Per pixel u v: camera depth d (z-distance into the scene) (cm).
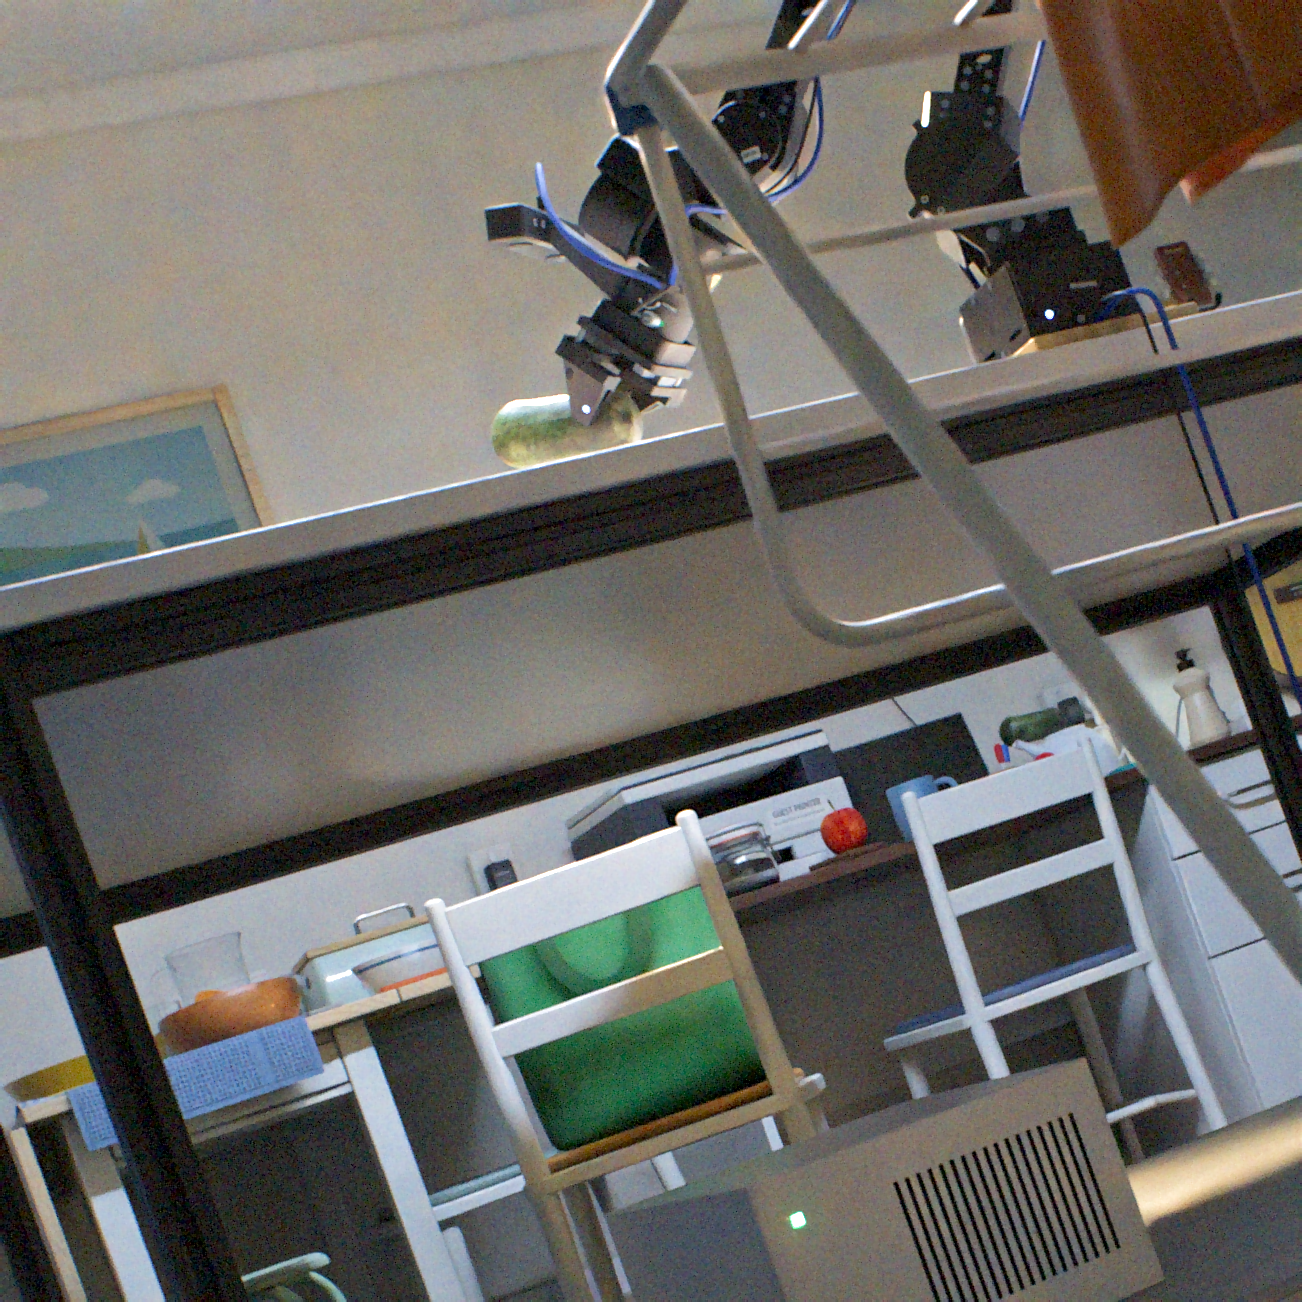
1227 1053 412.9
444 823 265.2
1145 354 176.2
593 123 447.7
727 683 259.6
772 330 456.1
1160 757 80.1
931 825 381.3
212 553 146.7
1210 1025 414.9
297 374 420.2
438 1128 412.5
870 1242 184.6
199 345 414.3
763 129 181.0
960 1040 445.3
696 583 200.0
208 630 147.0
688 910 308.7
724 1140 393.5
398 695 202.6
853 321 89.6
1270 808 416.3
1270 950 412.6
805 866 401.2
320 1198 392.2
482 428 431.8
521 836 424.7
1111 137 98.7
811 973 435.8
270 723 195.5
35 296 404.8
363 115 430.9
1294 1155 245.9
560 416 188.9
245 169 421.4
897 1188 186.1
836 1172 184.3
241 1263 397.2
